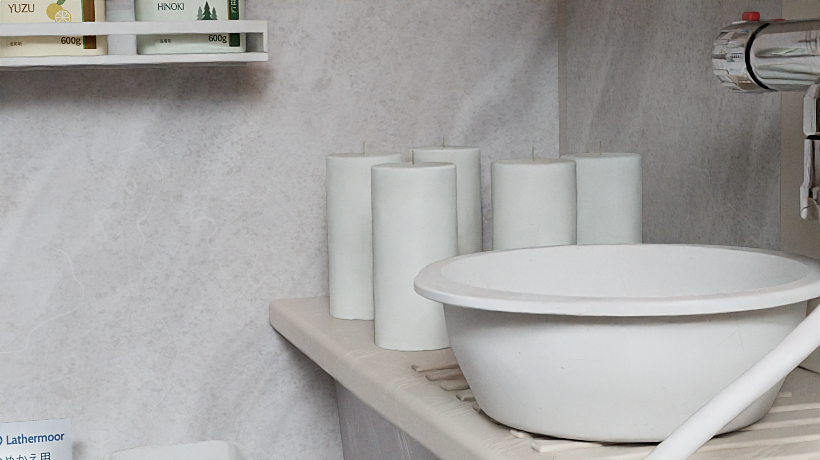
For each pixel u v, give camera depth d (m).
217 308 1.477
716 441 0.885
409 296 1.195
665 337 0.845
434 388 1.062
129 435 1.464
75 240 1.429
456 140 1.533
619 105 1.432
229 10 1.357
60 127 1.414
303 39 1.474
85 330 1.441
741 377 0.747
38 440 1.362
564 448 0.886
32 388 1.432
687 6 1.287
